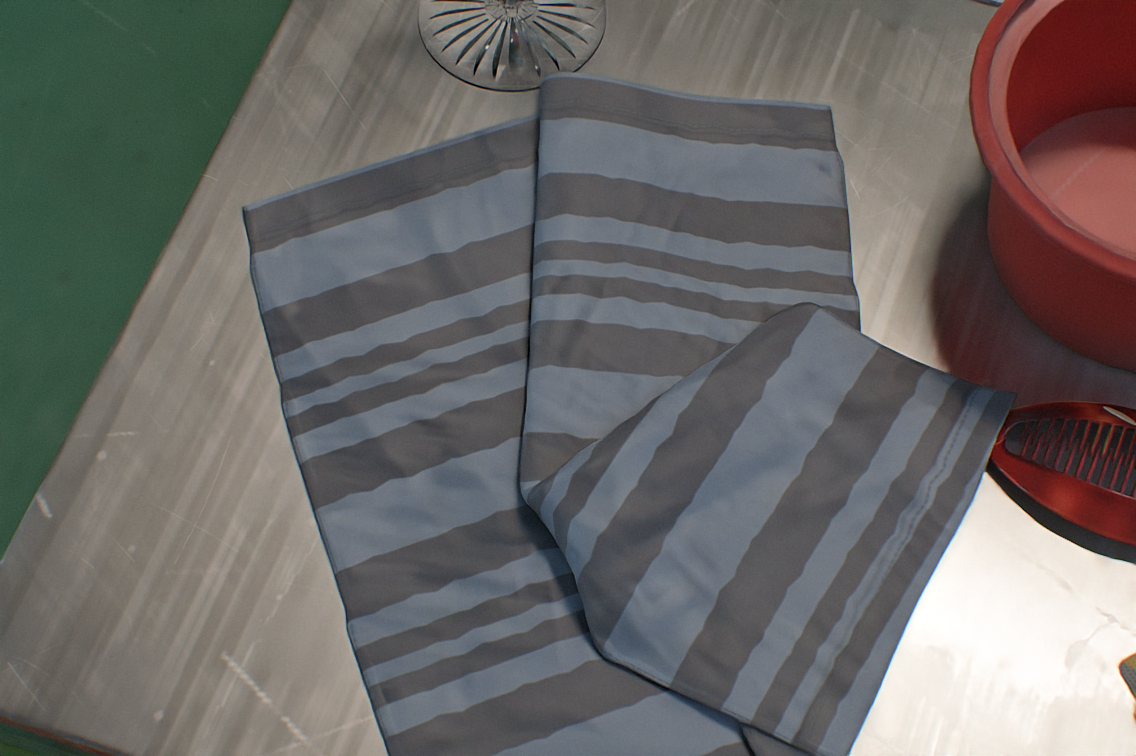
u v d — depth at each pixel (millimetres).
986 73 945
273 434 971
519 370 983
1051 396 979
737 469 946
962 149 1037
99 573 942
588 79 1038
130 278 1955
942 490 955
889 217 1020
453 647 924
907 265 1009
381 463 962
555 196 1008
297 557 945
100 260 1963
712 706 908
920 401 974
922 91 1052
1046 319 982
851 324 993
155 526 951
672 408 946
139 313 998
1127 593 937
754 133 1039
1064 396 979
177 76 2051
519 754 903
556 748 904
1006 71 954
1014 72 967
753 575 933
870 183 1029
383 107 1048
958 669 922
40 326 1934
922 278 1006
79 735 909
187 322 996
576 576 923
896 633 927
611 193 1009
